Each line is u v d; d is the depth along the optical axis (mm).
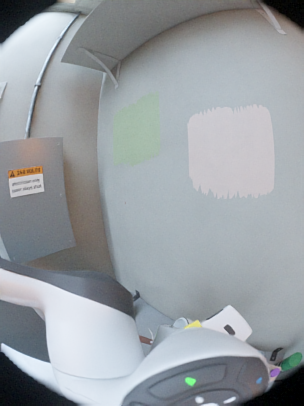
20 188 303
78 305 69
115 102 475
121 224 575
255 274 242
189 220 348
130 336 71
